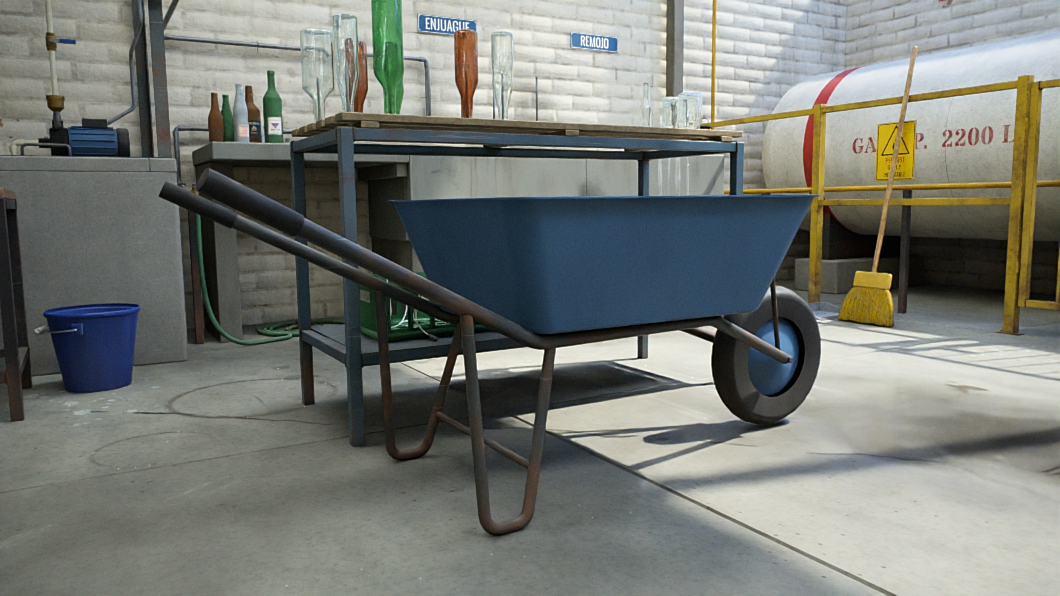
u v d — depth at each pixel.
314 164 3.499
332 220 3.906
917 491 1.510
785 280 5.533
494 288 1.406
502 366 2.719
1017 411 2.067
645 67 4.777
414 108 4.063
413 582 1.170
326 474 1.646
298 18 3.731
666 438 1.868
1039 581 1.150
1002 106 3.678
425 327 2.019
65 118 3.298
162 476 1.646
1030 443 1.796
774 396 2.025
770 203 1.505
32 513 1.454
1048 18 4.486
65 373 2.399
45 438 1.930
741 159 2.355
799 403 1.975
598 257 1.349
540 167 3.782
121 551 1.288
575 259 1.326
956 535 1.310
